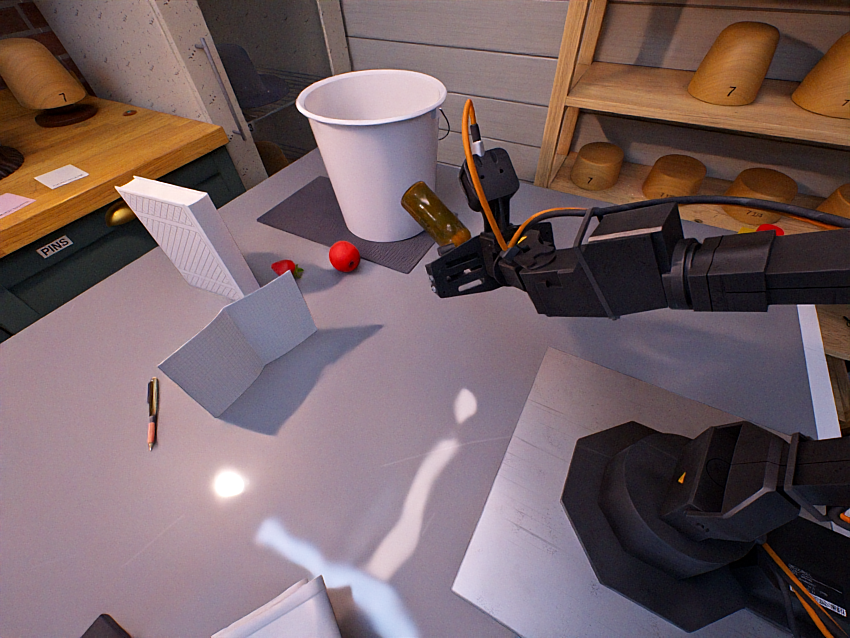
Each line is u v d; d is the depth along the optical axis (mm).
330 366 588
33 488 474
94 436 519
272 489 466
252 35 1555
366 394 553
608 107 901
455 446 497
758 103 864
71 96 1008
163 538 433
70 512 454
